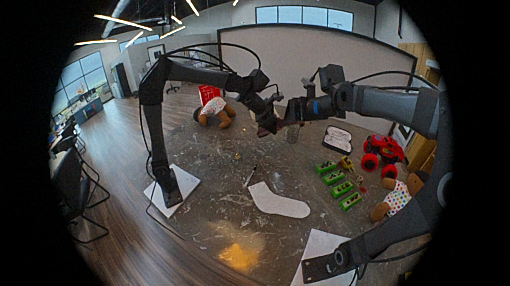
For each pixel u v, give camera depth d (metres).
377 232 0.134
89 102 3.675
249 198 0.479
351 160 0.591
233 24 6.224
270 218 0.417
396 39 1.924
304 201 0.456
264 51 0.861
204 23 6.722
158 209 0.426
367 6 2.750
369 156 0.490
